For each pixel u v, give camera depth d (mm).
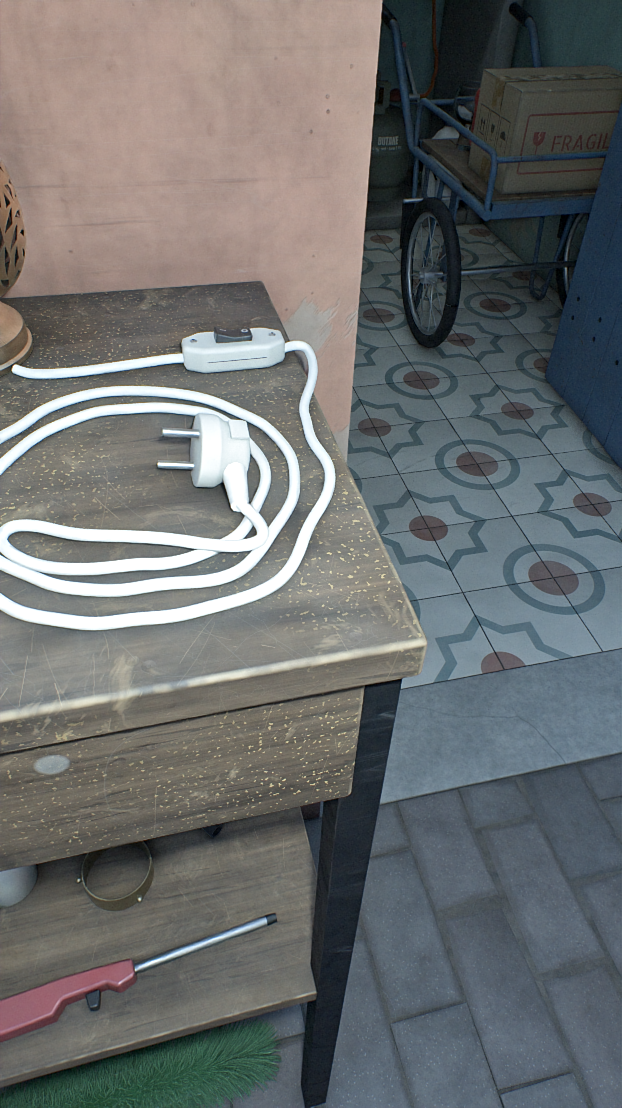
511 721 1293
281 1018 958
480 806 1178
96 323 496
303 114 489
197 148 487
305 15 454
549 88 1744
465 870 1104
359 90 488
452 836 1140
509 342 2287
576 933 1046
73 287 528
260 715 327
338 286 575
